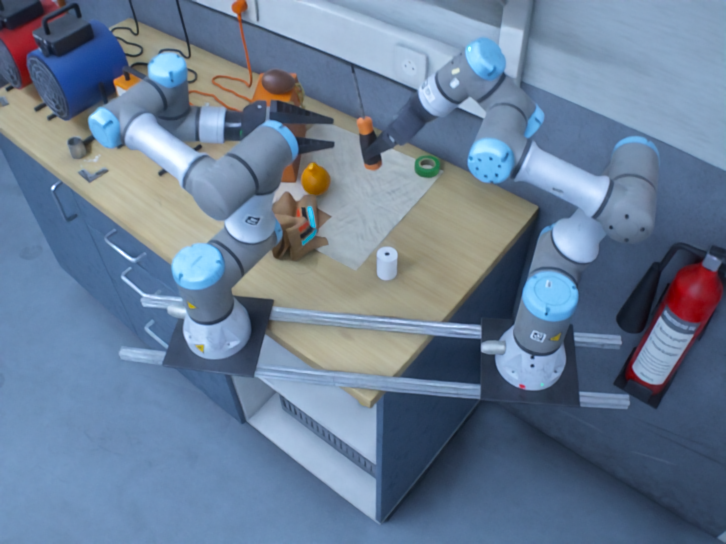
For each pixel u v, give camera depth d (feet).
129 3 6.513
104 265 6.373
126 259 5.681
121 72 5.481
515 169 2.879
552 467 6.457
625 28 3.555
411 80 4.729
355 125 5.593
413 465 5.638
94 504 6.259
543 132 4.425
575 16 3.726
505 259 4.780
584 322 5.299
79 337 7.709
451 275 4.430
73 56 5.133
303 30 5.213
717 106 3.447
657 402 4.702
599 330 5.233
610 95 3.898
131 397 7.136
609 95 3.903
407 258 4.544
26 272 8.452
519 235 4.763
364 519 6.161
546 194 4.752
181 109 3.448
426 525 6.100
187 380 7.287
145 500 6.303
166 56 3.307
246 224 3.582
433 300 4.289
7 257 8.651
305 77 5.778
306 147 3.599
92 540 5.995
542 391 3.699
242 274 3.748
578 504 6.165
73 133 5.667
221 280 3.582
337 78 5.505
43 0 5.788
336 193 5.007
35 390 7.189
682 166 3.834
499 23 4.122
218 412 7.004
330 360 3.992
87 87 5.259
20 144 5.642
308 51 5.533
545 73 4.126
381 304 4.277
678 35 3.359
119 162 5.353
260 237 3.664
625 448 5.939
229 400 6.250
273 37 5.723
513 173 2.899
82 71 5.180
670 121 3.717
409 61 4.624
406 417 4.642
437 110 3.262
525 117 3.041
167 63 3.274
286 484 6.428
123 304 6.823
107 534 6.044
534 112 3.095
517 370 3.703
